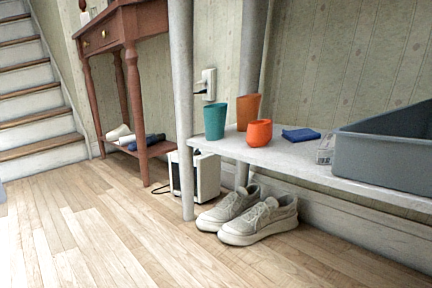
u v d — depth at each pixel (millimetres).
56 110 2422
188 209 1202
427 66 642
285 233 1028
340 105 832
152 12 1245
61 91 2545
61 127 2465
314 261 882
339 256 878
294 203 995
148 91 1882
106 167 2123
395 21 667
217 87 1273
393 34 679
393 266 804
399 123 587
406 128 598
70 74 2147
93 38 1652
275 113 1039
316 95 885
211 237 1100
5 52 2693
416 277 759
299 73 913
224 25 1130
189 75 934
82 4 1796
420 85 664
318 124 907
